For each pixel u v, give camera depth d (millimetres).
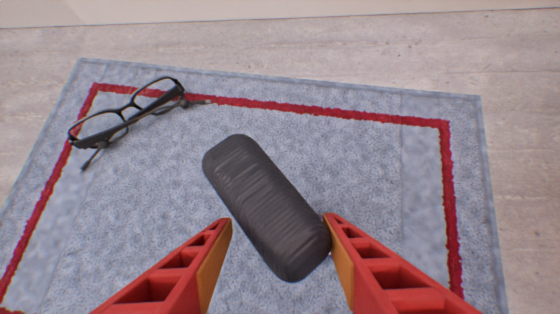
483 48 250
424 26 263
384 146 218
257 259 193
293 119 231
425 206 199
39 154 234
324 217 96
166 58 269
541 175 206
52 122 245
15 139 246
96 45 280
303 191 209
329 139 223
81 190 220
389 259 61
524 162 211
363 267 58
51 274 198
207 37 275
